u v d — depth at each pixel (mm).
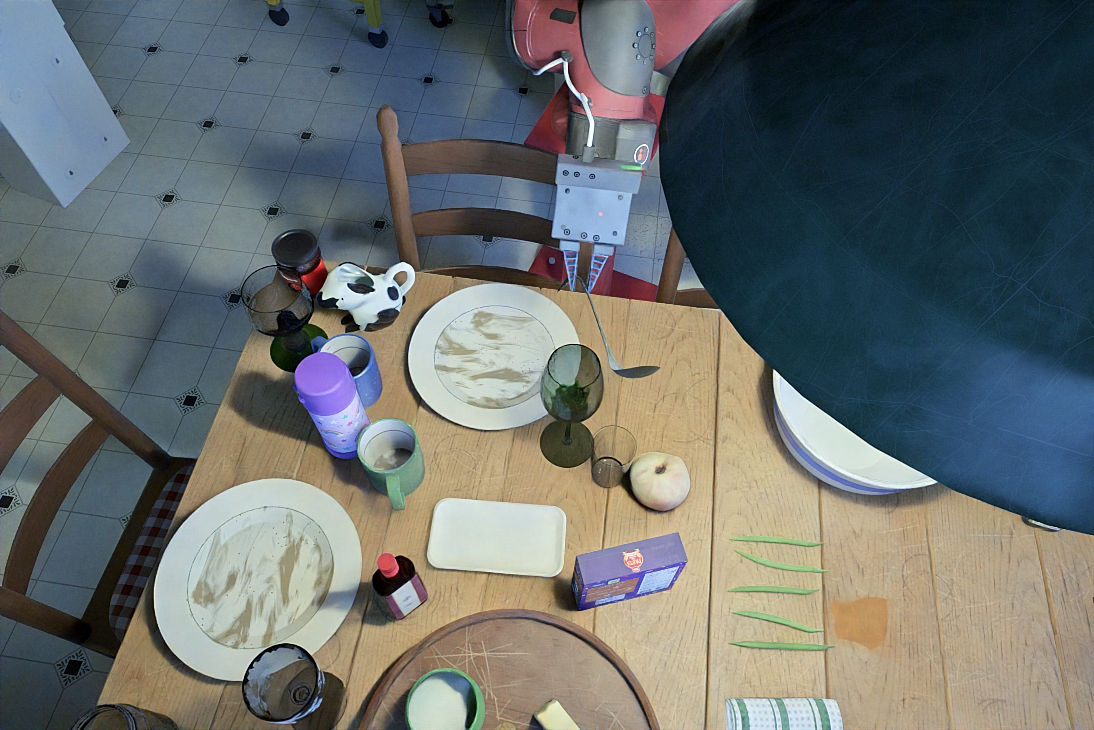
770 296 301
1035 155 254
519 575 1034
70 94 2221
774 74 313
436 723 873
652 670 975
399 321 1243
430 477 1105
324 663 973
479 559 1039
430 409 1162
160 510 1341
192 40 2761
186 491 1089
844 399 289
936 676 976
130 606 1249
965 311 259
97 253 2256
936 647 994
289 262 1170
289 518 1059
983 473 273
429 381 1164
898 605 1021
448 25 2826
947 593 1030
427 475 1106
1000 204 257
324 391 960
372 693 956
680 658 983
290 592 1011
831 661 983
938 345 265
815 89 298
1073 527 270
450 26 2823
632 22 811
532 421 1126
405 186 1250
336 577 1011
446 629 944
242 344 2102
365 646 984
